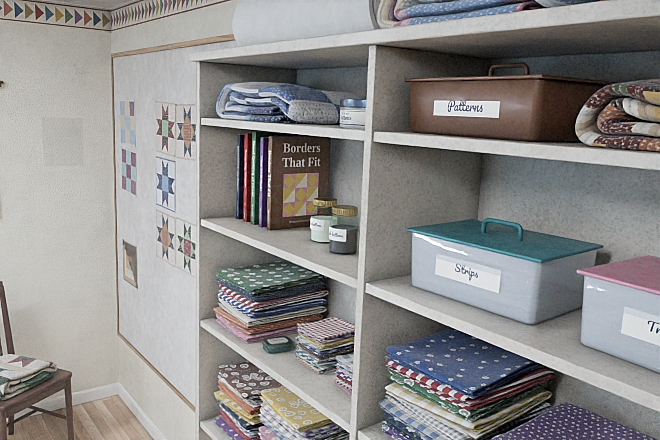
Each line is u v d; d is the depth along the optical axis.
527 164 1.250
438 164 1.259
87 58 3.369
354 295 1.752
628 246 1.092
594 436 1.049
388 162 1.173
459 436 1.070
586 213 1.152
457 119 1.038
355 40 1.128
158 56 2.813
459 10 0.978
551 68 1.190
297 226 1.708
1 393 2.730
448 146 0.989
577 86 0.941
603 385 0.801
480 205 1.356
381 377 1.261
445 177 1.278
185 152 2.641
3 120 3.171
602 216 1.127
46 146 3.317
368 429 1.249
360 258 1.187
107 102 3.474
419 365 1.128
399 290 1.146
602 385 0.802
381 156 1.159
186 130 2.615
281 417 1.566
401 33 1.029
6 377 2.769
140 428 3.406
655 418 1.075
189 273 2.703
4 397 2.742
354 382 1.233
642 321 0.820
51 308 3.475
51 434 3.310
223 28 2.330
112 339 3.726
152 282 3.100
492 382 1.074
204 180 1.778
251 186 1.720
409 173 1.212
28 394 2.819
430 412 1.125
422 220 1.258
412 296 1.111
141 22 3.026
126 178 3.307
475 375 1.104
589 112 0.839
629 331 0.836
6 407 2.709
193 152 2.572
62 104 3.331
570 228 1.182
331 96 1.532
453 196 1.304
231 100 1.675
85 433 3.333
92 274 3.585
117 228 3.507
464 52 1.185
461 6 0.957
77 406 3.624
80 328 3.595
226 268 1.829
